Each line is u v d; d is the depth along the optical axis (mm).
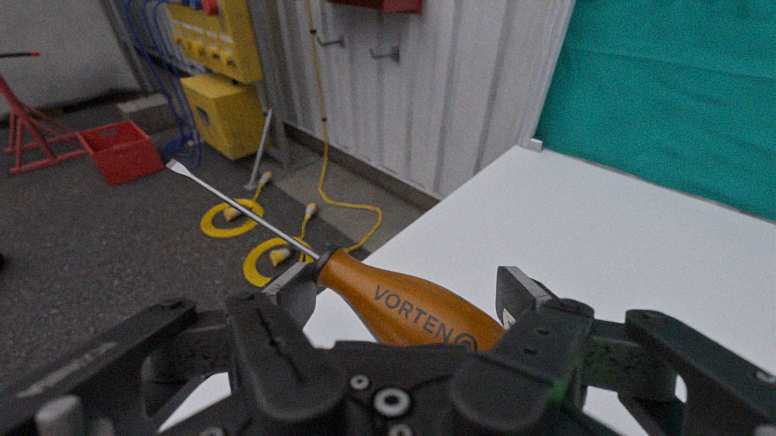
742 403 53
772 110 341
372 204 1852
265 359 56
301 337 63
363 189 1970
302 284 122
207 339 88
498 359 52
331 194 1925
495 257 327
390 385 58
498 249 336
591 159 483
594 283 302
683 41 364
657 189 427
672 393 79
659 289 298
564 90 462
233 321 70
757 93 341
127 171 1989
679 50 369
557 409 50
